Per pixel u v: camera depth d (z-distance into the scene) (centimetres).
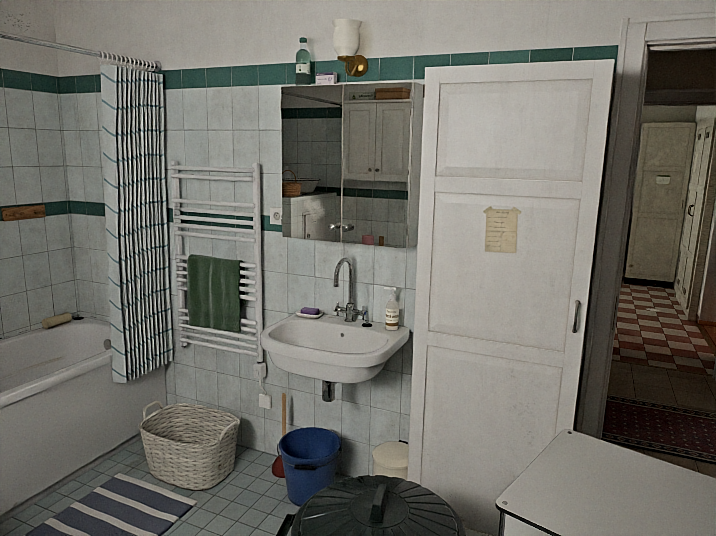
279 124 248.0
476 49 207.7
